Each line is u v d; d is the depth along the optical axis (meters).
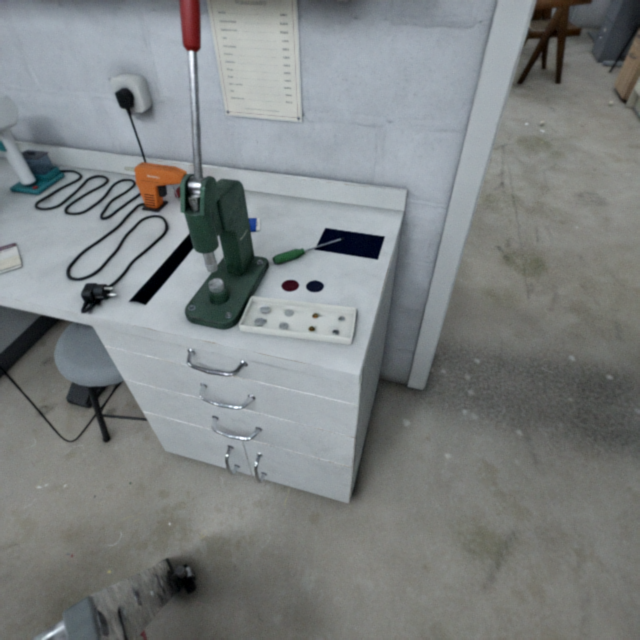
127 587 0.750
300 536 1.325
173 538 1.330
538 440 1.536
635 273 2.176
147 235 1.107
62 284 0.974
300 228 1.115
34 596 1.231
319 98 1.037
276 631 1.158
